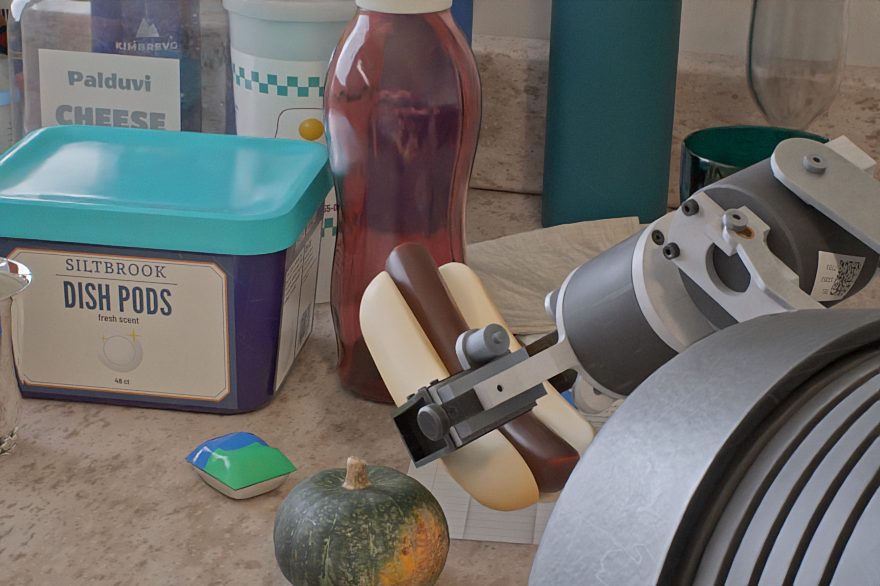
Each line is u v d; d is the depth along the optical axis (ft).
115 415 3.200
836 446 0.785
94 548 2.765
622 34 3.914
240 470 2.886
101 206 3.078
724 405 0.840
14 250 3.124
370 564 2.529
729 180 2.157
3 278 3.053
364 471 2.608
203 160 3.367
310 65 3.519
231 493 2.899
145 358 3.174
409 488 2.609
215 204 3.137
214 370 3.165
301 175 3.271
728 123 4.249
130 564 2.725
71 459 3.038
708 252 2.183
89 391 3.215
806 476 0.788
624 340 2.321
